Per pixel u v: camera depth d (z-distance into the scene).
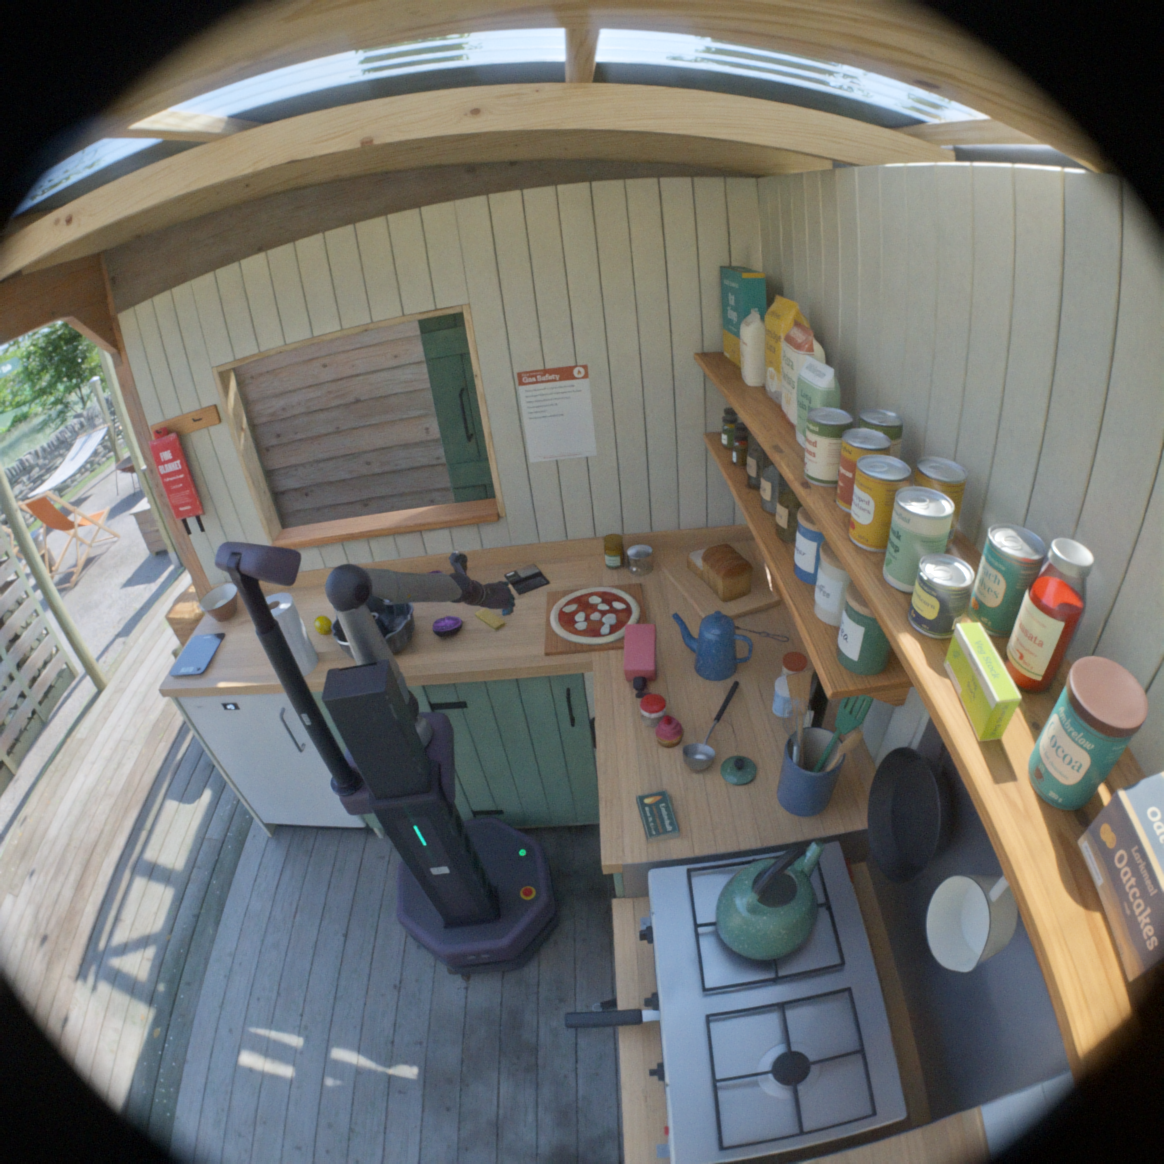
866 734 1.226
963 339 0.678
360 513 2.841
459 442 1.955
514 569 2.055
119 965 1.650
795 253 1.247
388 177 1.339
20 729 2.694
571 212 1.437
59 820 2.257
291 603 1.617
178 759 2.641
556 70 0.832
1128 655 0.437
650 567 1.941
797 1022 0.797
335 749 1.285
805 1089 0.690
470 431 1.933
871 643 0.892
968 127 0.641
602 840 1.192
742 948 0.879
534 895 1.746
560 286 1.567
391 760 1.232
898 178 0.703
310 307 1.552
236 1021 1.544
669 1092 0.735
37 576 2.604
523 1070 1.466
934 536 0.626
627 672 1.511
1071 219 0.383
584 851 2.143
